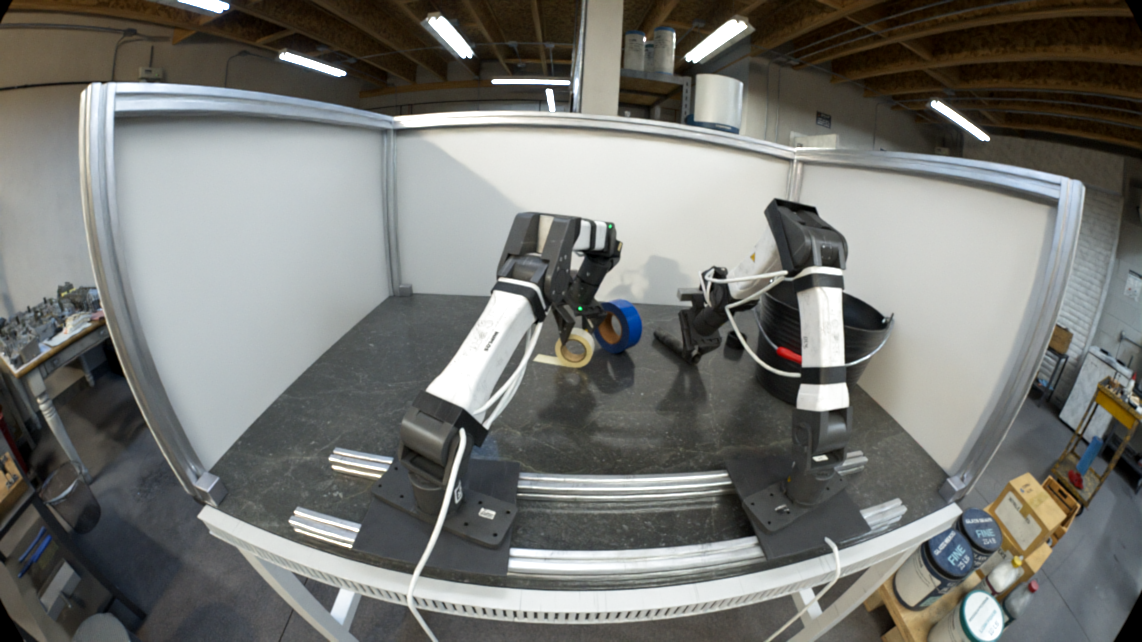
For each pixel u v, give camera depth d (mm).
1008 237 351
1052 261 239
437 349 909
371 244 1074
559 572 367
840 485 446
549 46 3801
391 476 455
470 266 1246
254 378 563
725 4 2560
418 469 390
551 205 1174
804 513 408
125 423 1151
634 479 512
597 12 1004
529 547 422
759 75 3366
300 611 516
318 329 806
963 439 435
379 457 505
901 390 646
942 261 534
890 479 485
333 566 340
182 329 378
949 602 563
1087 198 1074
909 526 379
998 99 1510
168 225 332
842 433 397
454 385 417
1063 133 1084
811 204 1050
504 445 609
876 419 663
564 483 500
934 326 559
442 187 1143
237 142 451
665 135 1083
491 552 375
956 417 466
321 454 519
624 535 446
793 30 2402
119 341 243
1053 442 1150
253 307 562
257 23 2205
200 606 575
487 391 448
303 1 2251
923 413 564
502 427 654
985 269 415
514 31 4203
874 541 375
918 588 611
